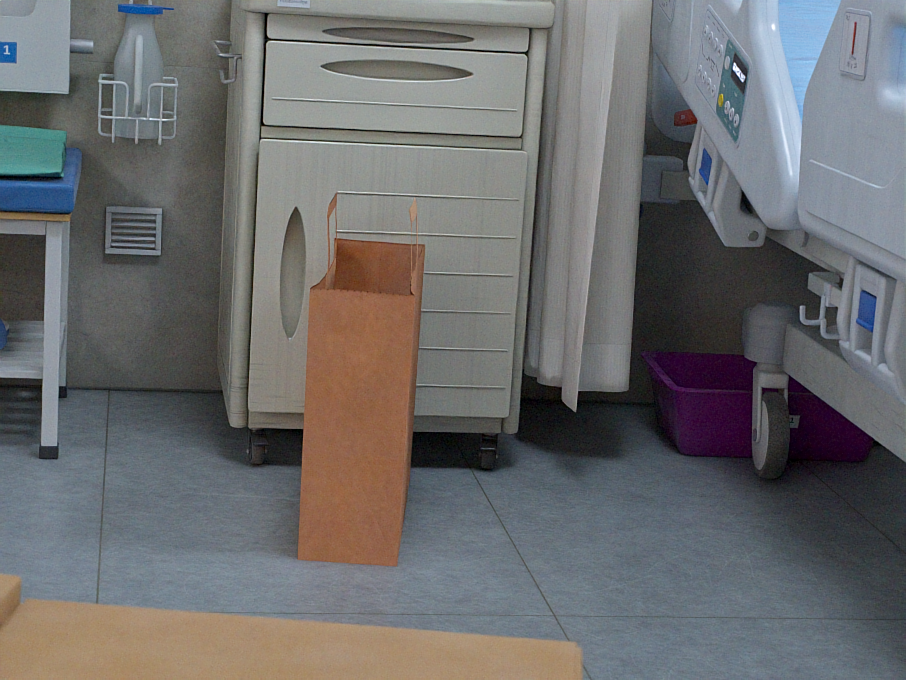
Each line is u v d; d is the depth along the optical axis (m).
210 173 3.738
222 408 3.713
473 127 3.286
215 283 3.782
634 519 3.193
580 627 2.694
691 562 2.998
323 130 3.256
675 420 3.594
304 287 3.273
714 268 3.918
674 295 3.917
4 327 3.436
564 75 3.374
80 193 3.711
